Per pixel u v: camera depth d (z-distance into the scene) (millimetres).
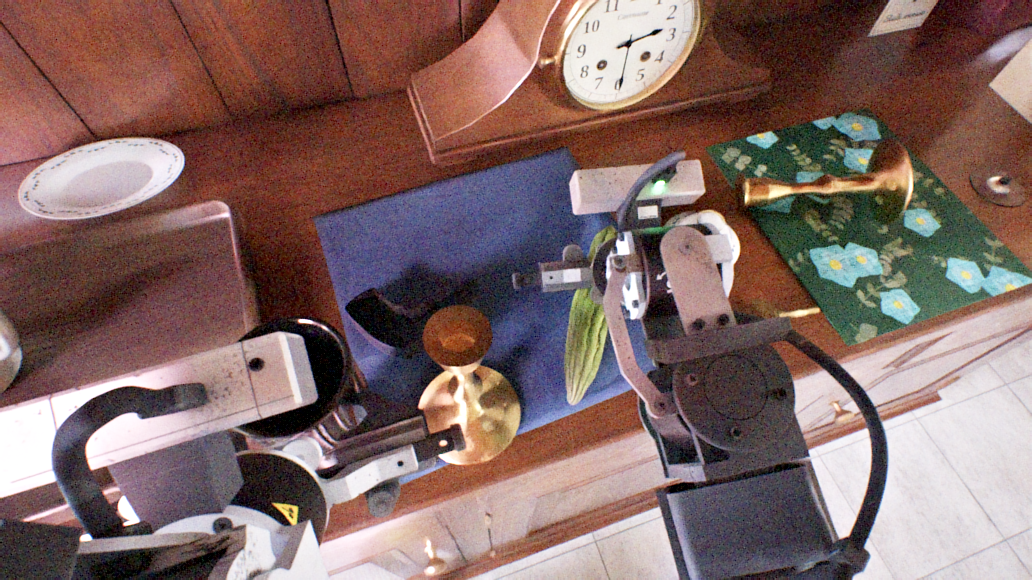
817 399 832
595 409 480
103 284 521
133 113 606
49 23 510
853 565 243
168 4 530
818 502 266
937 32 805
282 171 616
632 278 329
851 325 532
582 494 844
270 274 543
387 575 868
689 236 312
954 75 751
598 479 782
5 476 158
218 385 169
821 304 544
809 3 801
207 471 171
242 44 583
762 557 262
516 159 638
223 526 175
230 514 174
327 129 654
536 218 592
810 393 671
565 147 650
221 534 148
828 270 567
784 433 276
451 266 555
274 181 608
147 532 148
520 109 598
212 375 169
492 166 630
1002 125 699
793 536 260
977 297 555
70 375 472
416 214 589
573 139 659
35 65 536
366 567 742
